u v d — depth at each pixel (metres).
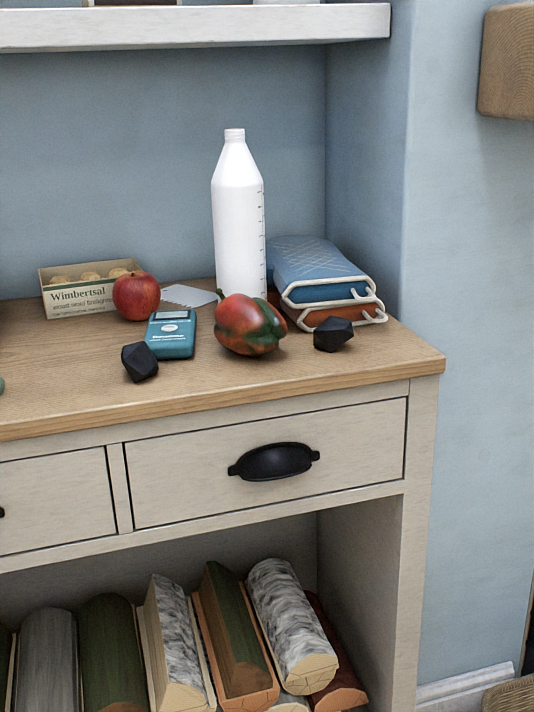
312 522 1.427
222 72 1.061
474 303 0.984
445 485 1.099
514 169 0.922
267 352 0.819
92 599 1.232
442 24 0.823
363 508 1.145
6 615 1.309
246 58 1.062
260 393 0.783
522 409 1.083
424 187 0.896
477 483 1.116
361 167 1.015
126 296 0.947
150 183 1.093
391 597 1.011
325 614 1.326
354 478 0.886
